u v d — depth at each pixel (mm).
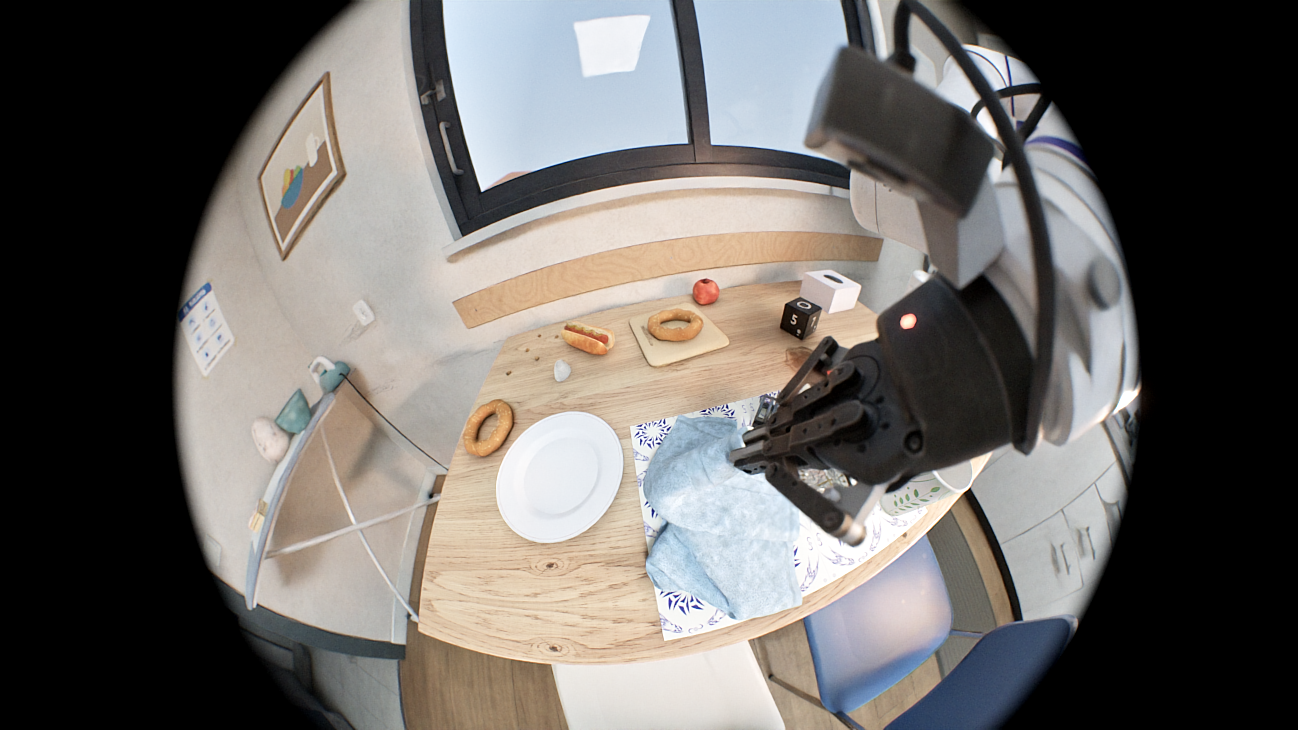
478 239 436
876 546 176
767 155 482
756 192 502
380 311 466
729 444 170
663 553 203
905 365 55
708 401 373
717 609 176
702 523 216
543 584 206
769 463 130
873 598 274
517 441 336
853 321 487
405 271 431
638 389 412
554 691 413
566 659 146
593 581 209
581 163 433
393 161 231
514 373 499
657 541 219
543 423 358
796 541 209
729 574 179
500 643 149
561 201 433
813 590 168
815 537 207
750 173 497
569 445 338
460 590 188
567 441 344
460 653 450
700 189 488
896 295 816
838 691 157
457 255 463
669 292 679
